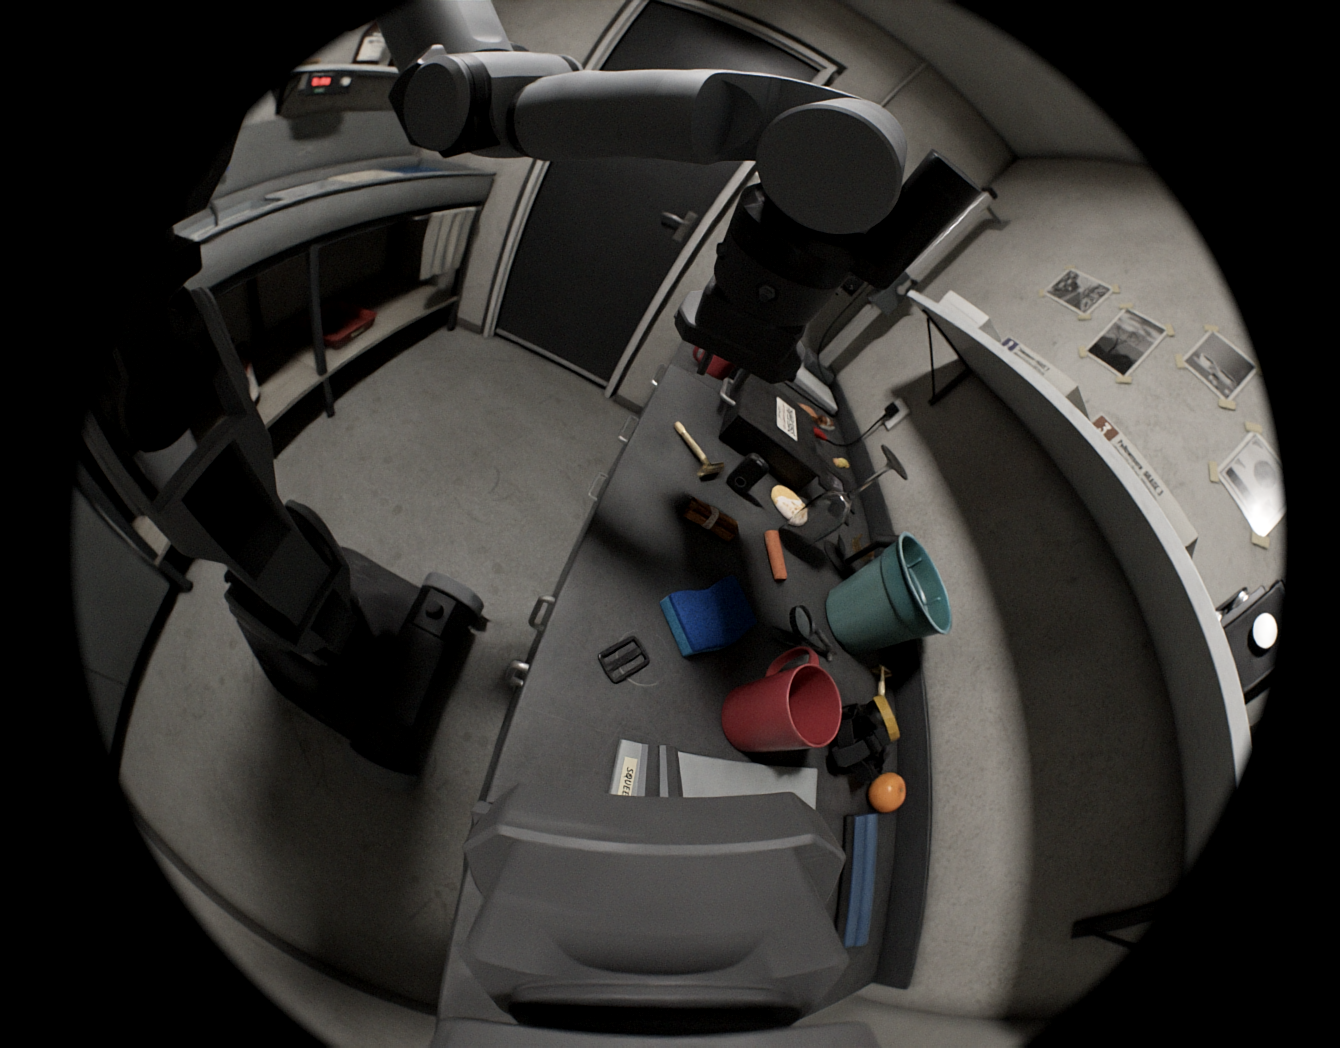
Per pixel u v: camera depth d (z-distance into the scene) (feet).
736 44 1.321
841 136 0.216
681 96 0.270
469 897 0.486
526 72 0.249
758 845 0.236
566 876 0.192
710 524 1.490
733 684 1.217
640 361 5.431
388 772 1.723
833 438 3.137
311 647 1.194
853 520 2.435
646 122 0.327
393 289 3.741
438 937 1.376
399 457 3.511
